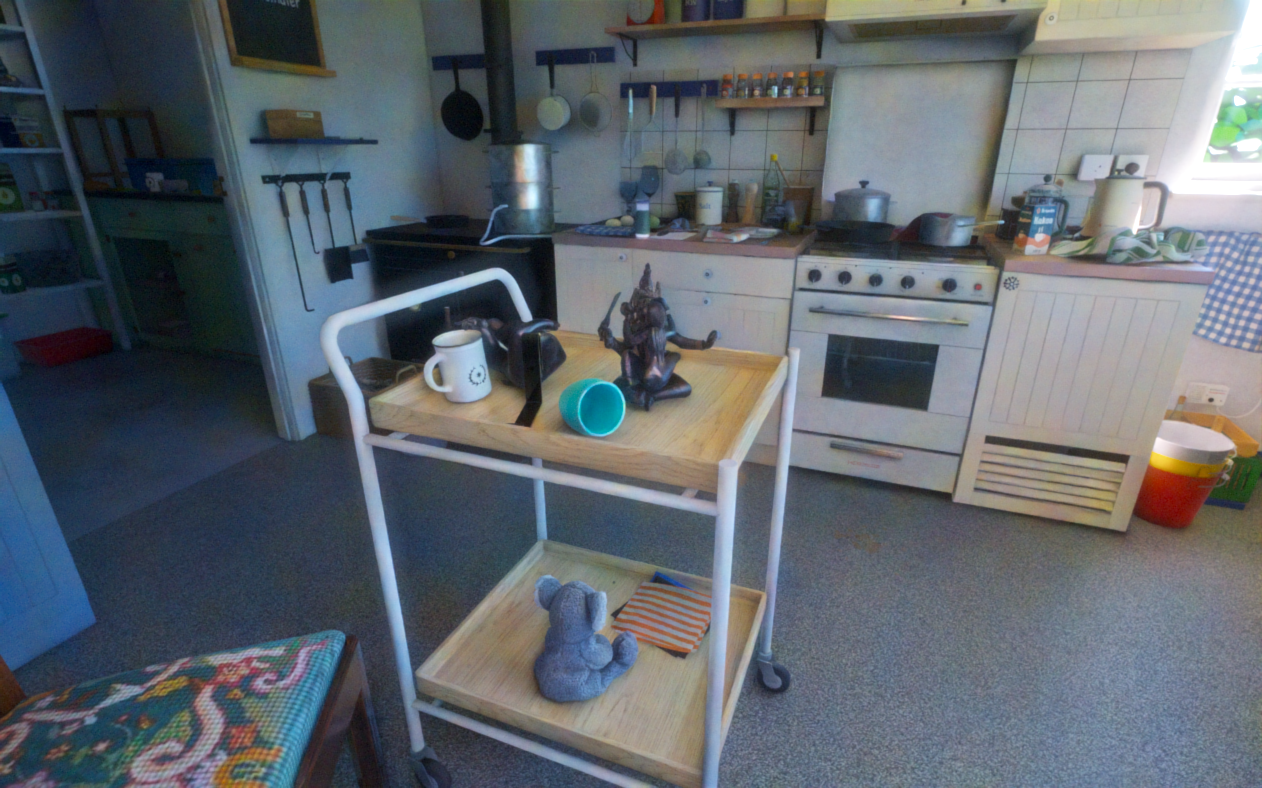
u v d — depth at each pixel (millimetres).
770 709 1365
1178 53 2025
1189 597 1711
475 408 969
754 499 2180
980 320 1910
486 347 1010
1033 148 2249
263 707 769
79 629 1573
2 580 1409
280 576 1781
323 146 2524
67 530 1990
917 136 2313
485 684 1125
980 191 2295
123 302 3692
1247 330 2150
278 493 2207
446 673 1148
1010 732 1314
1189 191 2119
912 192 2376
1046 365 1898
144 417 2819
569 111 2791
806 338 2123
